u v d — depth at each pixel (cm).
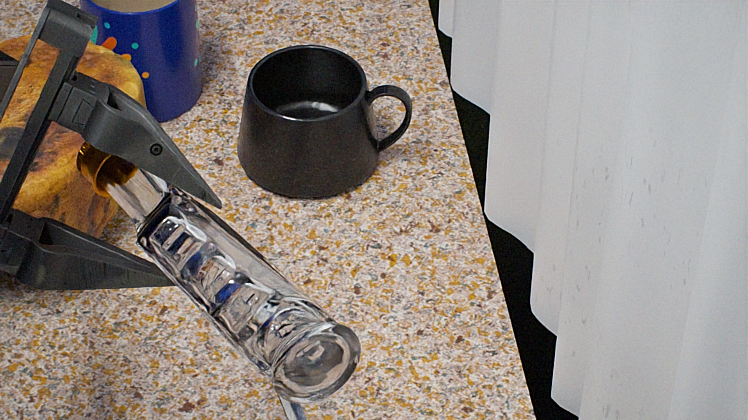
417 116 138.2
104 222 125.9
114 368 120.5
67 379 119.8
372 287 125.8
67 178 119.8
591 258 109.0
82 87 89.1
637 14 89.3
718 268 78.4
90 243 93.2
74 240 93.3
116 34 131.7
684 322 91.9
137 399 118.7
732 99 75.3
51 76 88.3
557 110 111.7
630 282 95.7
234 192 132.3
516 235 129.1
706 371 82.0
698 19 82.4
